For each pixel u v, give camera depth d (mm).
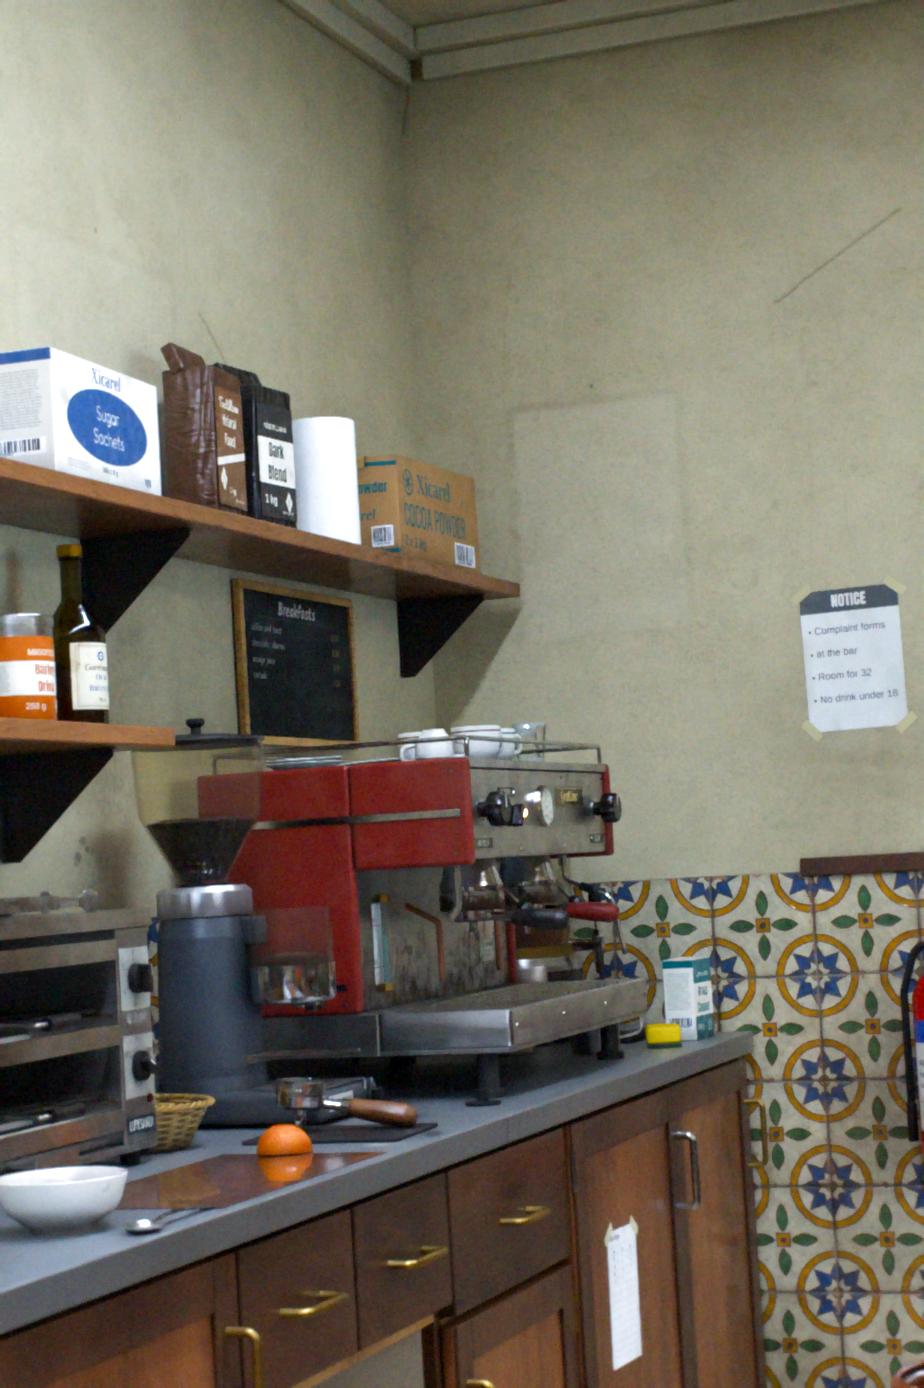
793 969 4880
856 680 4856
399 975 4052
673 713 4983
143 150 4115
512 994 4201
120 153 4038
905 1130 4794
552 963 4799
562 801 4269
